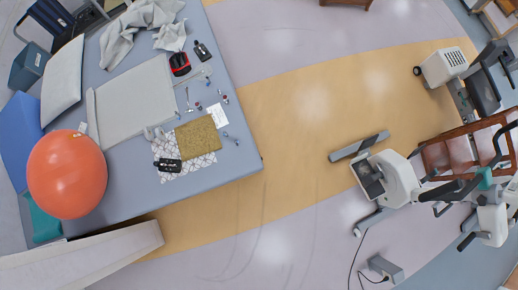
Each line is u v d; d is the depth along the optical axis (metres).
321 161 1.490
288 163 1.488
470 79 1.040
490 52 0.762
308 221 1.423
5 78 0.912
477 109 1.065
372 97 1.571
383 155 1.159
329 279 1.350
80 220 0.913
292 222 1.423
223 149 0.977
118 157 0.972
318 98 1.566
